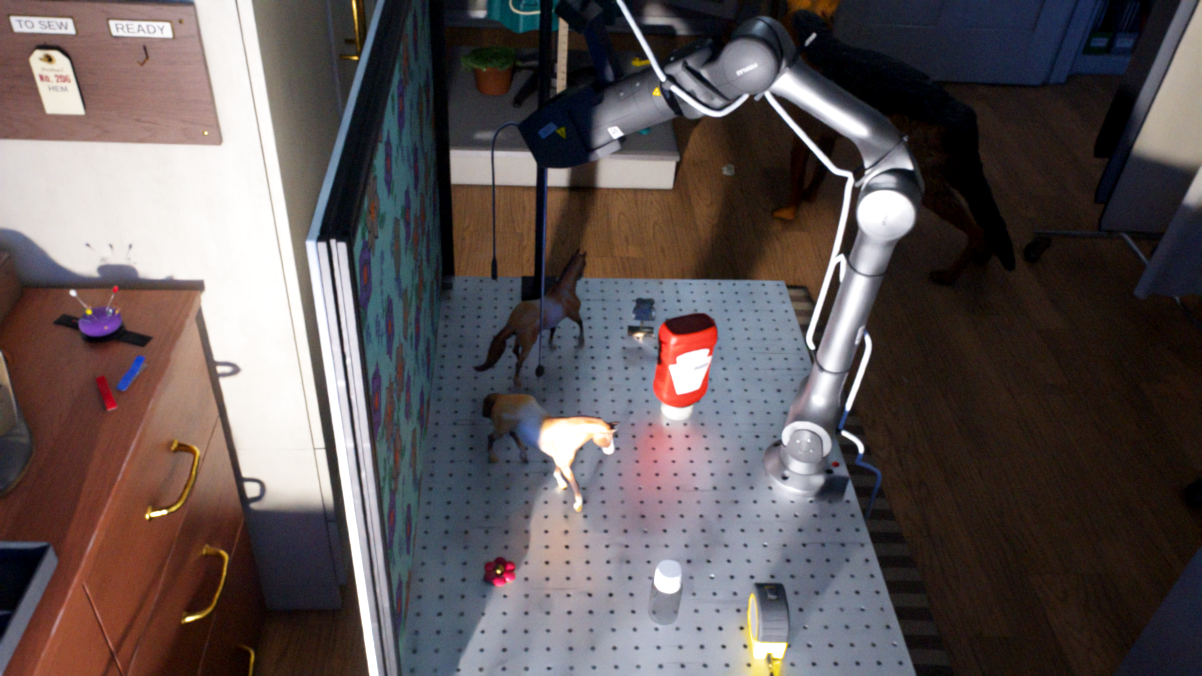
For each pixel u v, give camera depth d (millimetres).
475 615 1214
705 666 1185
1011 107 4175
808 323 2956
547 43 1434
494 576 1249
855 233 3363
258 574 2030
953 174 3154
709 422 1497
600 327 1656
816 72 1092
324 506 1916
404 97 1128
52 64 1310
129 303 1508
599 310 1692
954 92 4257
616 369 1577
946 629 2166
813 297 3070
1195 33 2513
